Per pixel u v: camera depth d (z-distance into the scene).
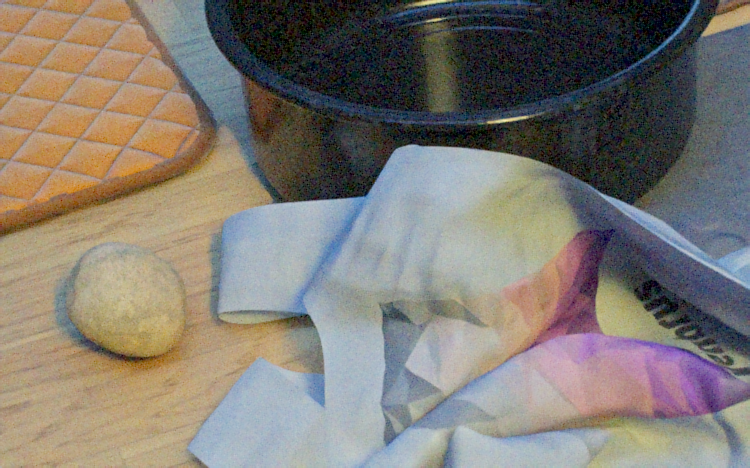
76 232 0.964
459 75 1.026
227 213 0.966
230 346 0.897
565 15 1.055
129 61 1.046
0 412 0.876
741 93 1.000
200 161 0.998
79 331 0.879
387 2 1.064
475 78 1.023
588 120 0.885
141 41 1.061
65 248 0.955
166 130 0.999
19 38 1.068
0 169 0.985
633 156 0.913
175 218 0.966
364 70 1.036
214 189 0.981
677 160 0.949
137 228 0.963
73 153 0.990
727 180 0.951
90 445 0.857
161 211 0.971
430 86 1.021
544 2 1.061
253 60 0.905
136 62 1.045
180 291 0.888
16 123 1.012
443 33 1.055
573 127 0.884
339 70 1.037
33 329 0.914
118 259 0.873
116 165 0.982
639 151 0.915
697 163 0.962
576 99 0.864
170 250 0.949
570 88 1.011
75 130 1.004
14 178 0.979
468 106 1.006
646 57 0.884
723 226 0.927
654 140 0.920
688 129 0.952
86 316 0.868
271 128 0.929
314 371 0.881
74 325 0.879
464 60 1.036
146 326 0.871
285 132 0.919
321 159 0.910
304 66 1.039
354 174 0.903
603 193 0.913
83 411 0.873
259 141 0.950
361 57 1.045
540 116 0.860
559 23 1.053
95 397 0.879
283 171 0.938
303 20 1.037
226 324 0.908
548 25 1.052
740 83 1.007
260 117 0.936
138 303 0.869
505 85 1.017
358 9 1.058
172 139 0.994
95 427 0.865
